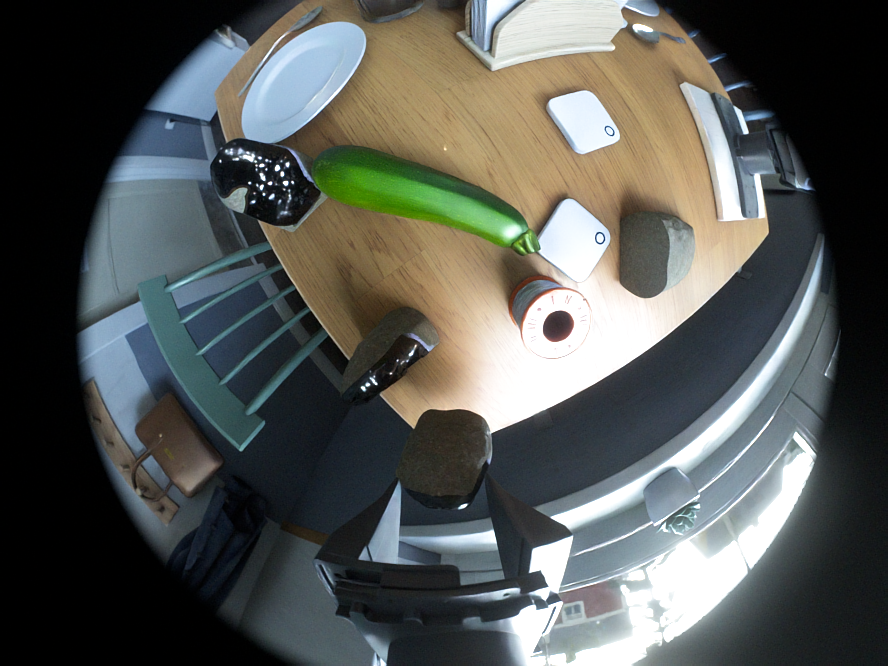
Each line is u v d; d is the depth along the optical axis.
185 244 0.493
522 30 0.063
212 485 0.285
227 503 0.261
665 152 0.121
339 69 0.098
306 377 0.947
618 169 0.142
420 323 0.186
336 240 0.186
